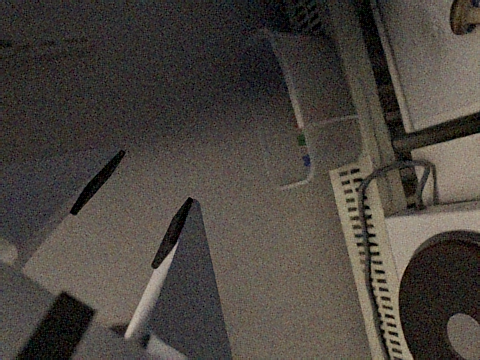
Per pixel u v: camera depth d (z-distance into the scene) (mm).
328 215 595
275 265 561
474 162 433
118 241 496
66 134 486
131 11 525
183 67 542
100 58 507
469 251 366
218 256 536
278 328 554
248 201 556
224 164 549
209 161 543
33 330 57
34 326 58
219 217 541
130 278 497
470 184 443
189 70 545
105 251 490
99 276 485
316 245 584
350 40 508
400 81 500
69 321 61
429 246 411
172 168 526
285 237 569
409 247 458
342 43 501
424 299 429
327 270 587
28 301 60
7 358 52
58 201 107
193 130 539
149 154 518
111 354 63
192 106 542
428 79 464
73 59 496
